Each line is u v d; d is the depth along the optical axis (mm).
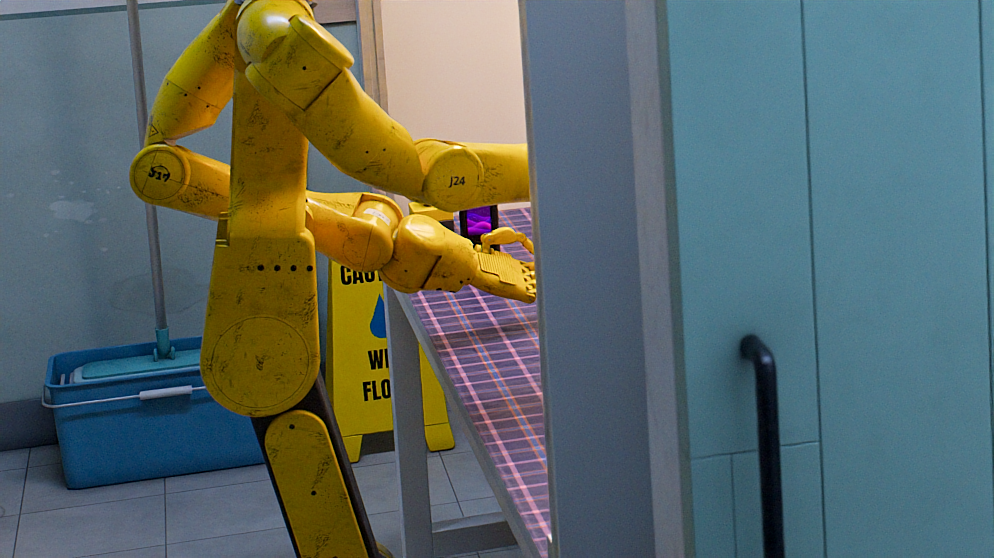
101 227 5109
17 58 5005
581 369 2256
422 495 3919
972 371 1830
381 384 4964
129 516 4671
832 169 1769
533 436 2770
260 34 2710
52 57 5027
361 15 3792
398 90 3869
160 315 4980
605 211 2242
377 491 4757
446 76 3892
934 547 1842
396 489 4765
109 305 5139
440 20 3876
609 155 2235
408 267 3134
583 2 2205
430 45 3876
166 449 4877
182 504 4728
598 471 2277
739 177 1747
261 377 2911
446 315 3314
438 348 3152
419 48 3871
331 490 2989
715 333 1759
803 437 1793
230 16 3115
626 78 2230
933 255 1805
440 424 4993
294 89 2693
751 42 1735
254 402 2914
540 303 2265
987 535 1855
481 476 4822
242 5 2858
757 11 1733
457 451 4984
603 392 2267
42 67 5023
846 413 1802
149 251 5149
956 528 1845
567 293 2241
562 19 2201
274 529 4566
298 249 2900
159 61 5097
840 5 1752
